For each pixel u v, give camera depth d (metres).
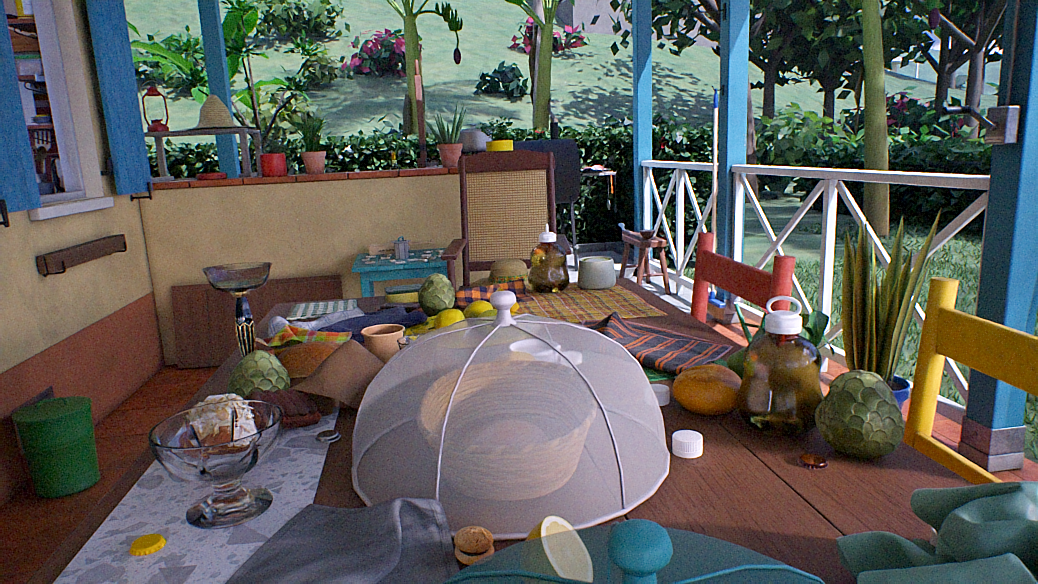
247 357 0.930
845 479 0.717
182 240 3.730
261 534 0.659
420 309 1.537
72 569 0.614
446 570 0.592
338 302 1.655
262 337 1.390
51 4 3.042
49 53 3.070
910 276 2.429
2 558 2.001
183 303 3.748
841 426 0.745
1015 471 2.236
